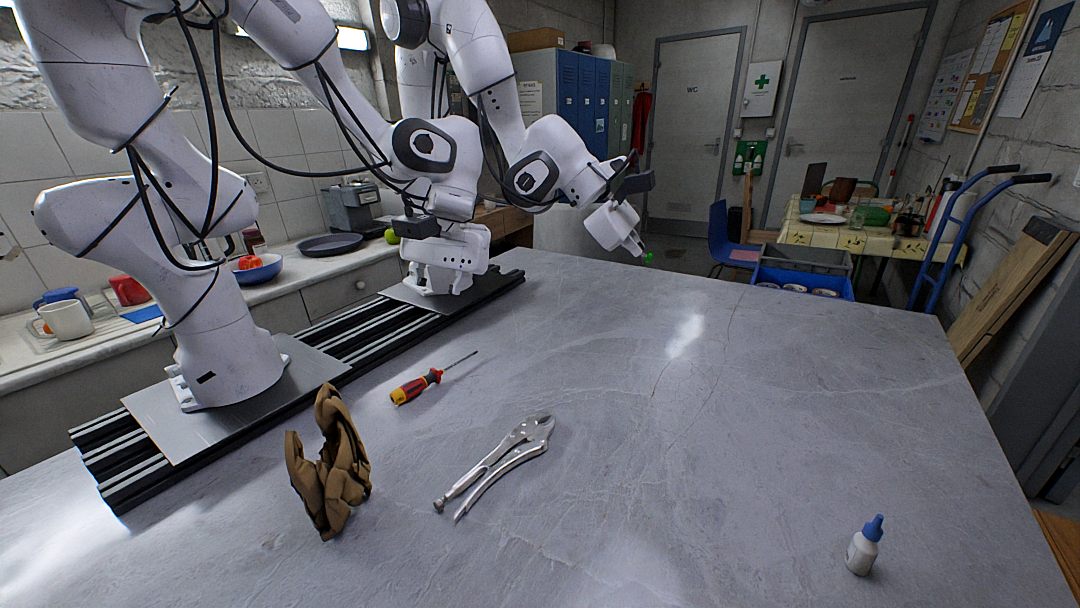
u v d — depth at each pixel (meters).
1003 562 0.450
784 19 3.541
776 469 0.579
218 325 0.661
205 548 0.507
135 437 0.648
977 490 0.534
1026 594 0.421
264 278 1.428
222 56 1.612
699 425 0.667
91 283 1.418
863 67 3.392
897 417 0.664
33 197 1.271
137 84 0.522
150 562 0.493
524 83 2.799
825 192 3.144
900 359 0.812
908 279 2.686
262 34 0.535
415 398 0.765
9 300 1.272
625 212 0.787
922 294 2.065
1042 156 1.525
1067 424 1.345
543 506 0.541
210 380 0.680
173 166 0.569
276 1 0.515
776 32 3.604
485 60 0.697
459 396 0.765
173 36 1.479
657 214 4.836
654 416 0.691
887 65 3.312
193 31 1.523
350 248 1.778
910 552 0.465
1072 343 1.264
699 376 0.789
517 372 0.829
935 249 1.838
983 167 1.987
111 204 0.537
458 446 0.647
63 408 1.034
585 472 0.589
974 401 0.691
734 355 0.851
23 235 1.270
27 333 1.169
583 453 0.622
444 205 0.669
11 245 1.254
